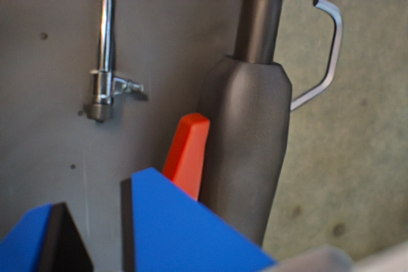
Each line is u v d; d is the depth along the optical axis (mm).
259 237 185
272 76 171
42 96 158
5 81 151
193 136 167
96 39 162
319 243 1490
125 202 67
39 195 165
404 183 1641
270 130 173
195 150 169
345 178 1481
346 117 1420
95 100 154
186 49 181
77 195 172
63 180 168
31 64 154
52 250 60
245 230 179
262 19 169
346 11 1323
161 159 186
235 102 165
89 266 73
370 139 1498
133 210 62
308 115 1341
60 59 158
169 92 181
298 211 1410
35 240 61
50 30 154
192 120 169
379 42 1418
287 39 1242
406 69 1508
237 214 175
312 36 1282
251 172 172
